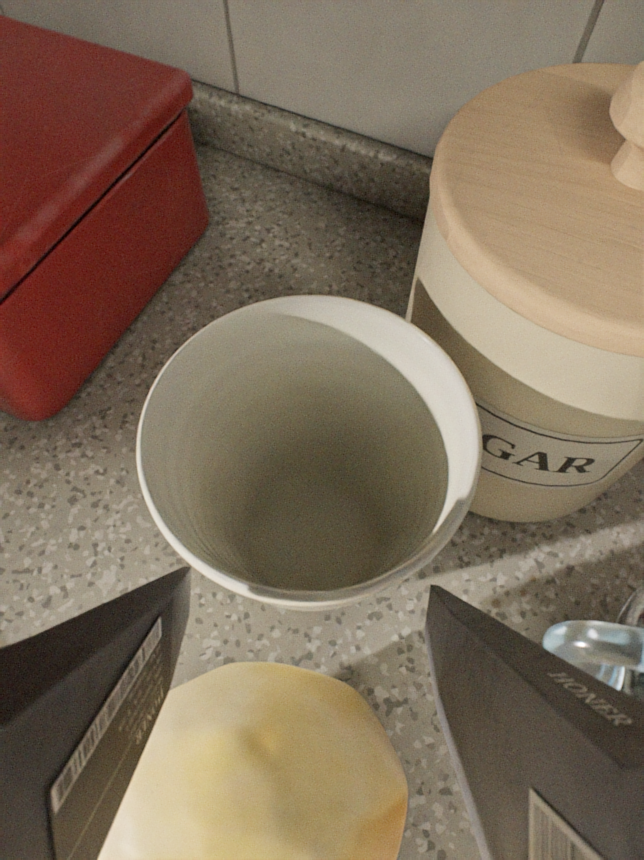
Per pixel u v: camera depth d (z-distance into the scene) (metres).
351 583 0.190
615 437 0.152
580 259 0.122
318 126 0.276
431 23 0.218
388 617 0.197
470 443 0.133
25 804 0.058
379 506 0.196
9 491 0.219
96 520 0.214
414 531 0.155
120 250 0.225
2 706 0.056
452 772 0.176
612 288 0.119
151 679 0.088
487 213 0.129
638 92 0.116
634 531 0.212
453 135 0.142
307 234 0.283
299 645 0.193
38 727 0.058
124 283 0.236
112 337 0.242
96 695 0.071
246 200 0.295
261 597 0.115
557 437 0.154
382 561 0.176
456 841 0.168
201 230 0.274
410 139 0.261
